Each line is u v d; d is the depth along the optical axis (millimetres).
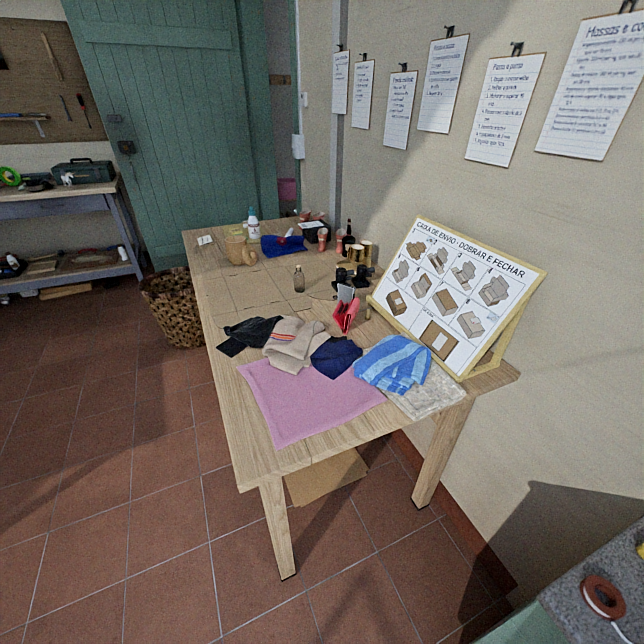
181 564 1196
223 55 2281
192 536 1272
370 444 1610
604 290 622
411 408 714
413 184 1048
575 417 736
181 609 1092
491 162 767
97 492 1411
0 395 1862
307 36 1460
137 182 2489
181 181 2607
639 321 583
